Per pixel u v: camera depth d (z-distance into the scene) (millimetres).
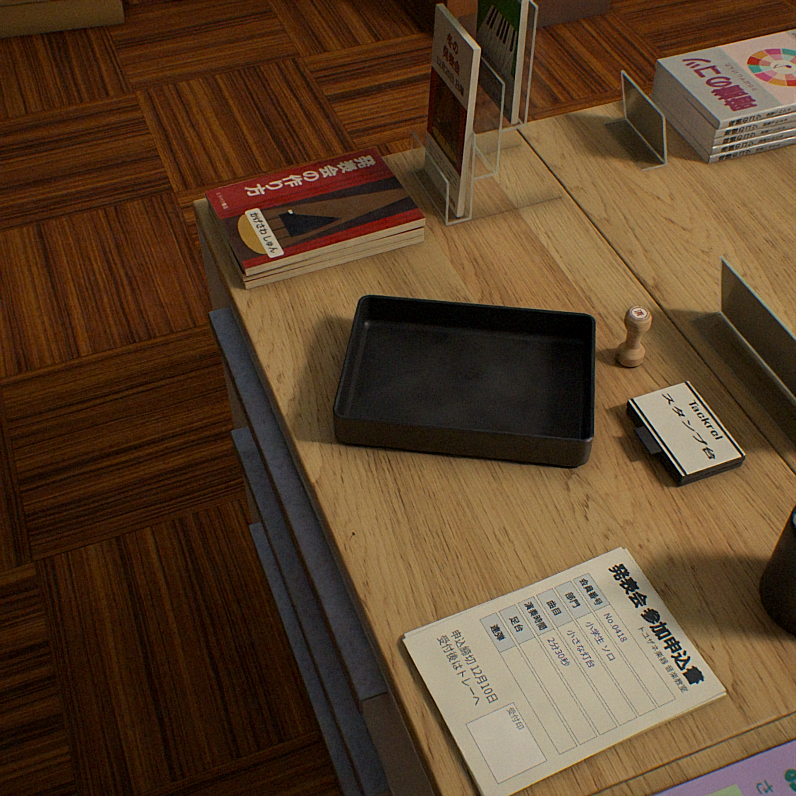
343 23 2948
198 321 2158
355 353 1073
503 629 869
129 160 2528
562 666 846
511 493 968
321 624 1159
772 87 1301
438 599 895
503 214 1238
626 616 876
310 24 2946
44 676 1635
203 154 2542
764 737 812
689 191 1264
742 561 917
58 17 2903
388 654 861
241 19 2967
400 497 966
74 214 2392
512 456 983
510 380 1055
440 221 1230
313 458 997
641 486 972
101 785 1521
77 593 1733
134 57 2837
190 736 1569
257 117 2644
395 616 884
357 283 1160
